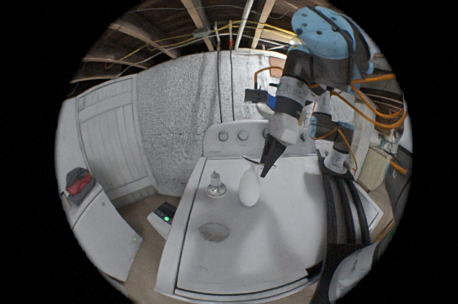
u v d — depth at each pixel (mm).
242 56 824
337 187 288
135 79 813
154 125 1097
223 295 73
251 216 240
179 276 94
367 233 74
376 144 1094
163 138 1160
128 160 1081
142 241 726
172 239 167
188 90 959
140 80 843
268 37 518
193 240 176
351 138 275
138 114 1025
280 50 835
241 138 528
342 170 314
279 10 246
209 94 987
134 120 1012
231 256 149
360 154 1370
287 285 77
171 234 178
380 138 1058
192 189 327
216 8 280
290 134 158
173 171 1345
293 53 137
